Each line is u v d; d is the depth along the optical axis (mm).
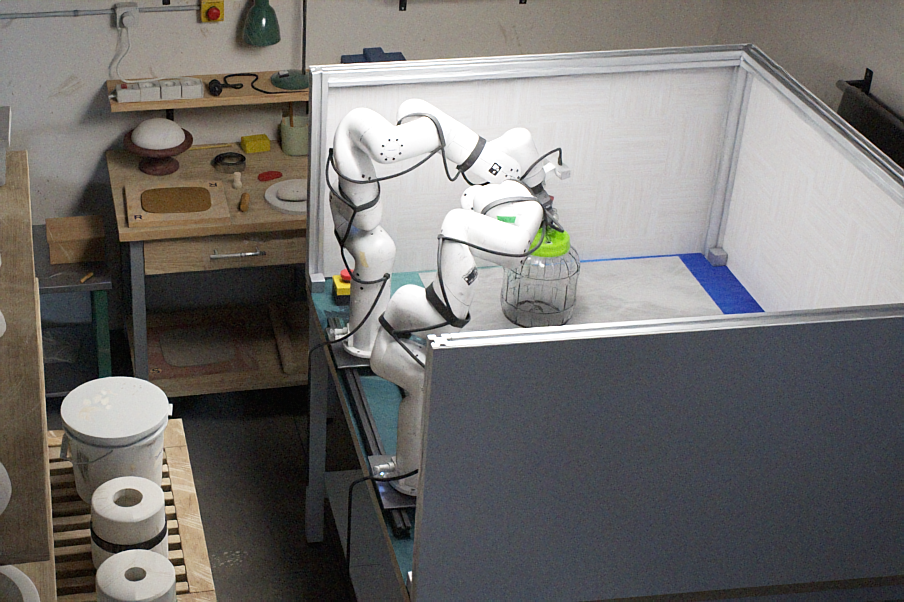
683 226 4042
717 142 3929
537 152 3513
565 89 3788
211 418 4894
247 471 4648
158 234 4387
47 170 4873
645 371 2626
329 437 4807
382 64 3673
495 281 3940
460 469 2674
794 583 2928
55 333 4997
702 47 3780
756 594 2937
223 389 4737
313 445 4155
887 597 3004
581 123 3843
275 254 4522
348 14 4786
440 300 2953
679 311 3814
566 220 3979
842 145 3329
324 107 3672
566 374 2604
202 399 4989
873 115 4000
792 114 3613
